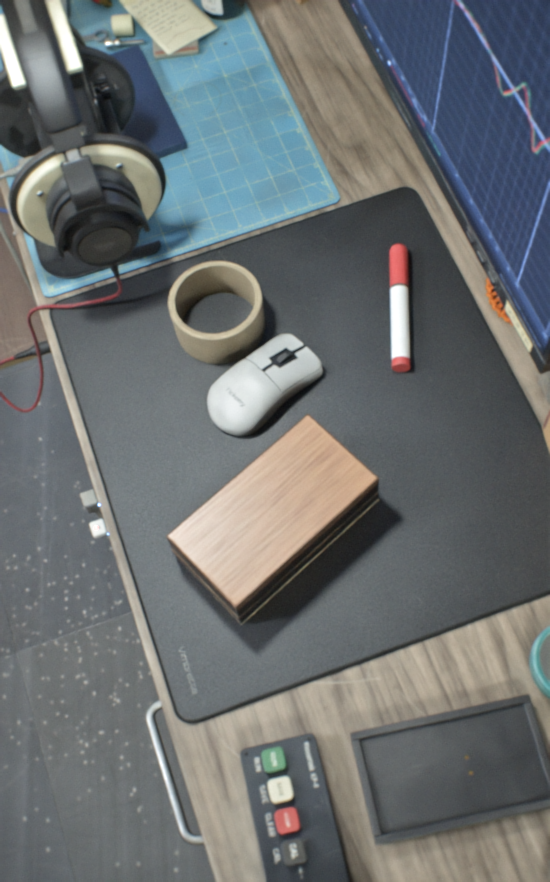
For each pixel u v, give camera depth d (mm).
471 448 955
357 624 896
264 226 1074
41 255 1074
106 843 1542
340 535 930
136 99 1140
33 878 1529
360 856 823
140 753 1591
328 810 820
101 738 1605
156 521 948
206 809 845
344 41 1173
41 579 1718
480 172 837
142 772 1580
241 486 895
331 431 972
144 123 1125
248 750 844
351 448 964
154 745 972
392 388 986
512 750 836
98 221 902
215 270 1007
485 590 900
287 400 986
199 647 897
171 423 987
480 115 801
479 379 984
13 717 1628
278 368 968
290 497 888
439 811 821
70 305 1043
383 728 846
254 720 872
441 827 812
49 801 1572
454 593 901
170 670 891
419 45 873
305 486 891
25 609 1699
